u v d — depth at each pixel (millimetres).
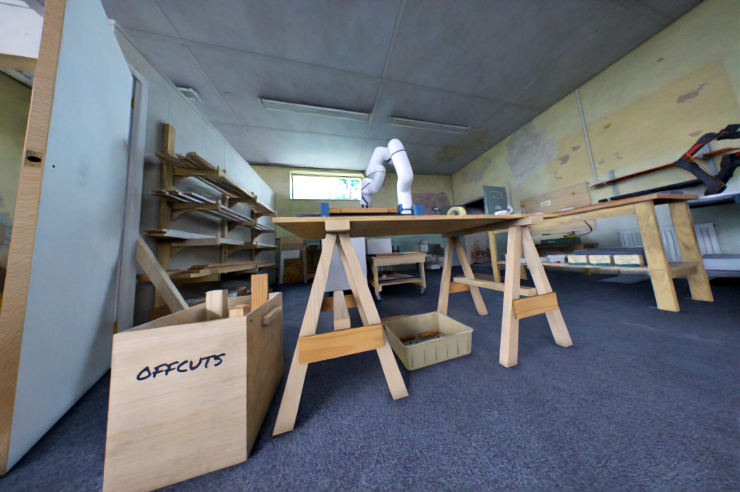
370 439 494
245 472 435
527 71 2385
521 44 2056
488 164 4260
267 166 4275
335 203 4582
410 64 2189
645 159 2145
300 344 558
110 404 411
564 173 2891
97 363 829
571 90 2739
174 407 438
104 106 843
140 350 435
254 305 729
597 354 787
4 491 425
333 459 451
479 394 619
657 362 711
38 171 543
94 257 795
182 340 458
